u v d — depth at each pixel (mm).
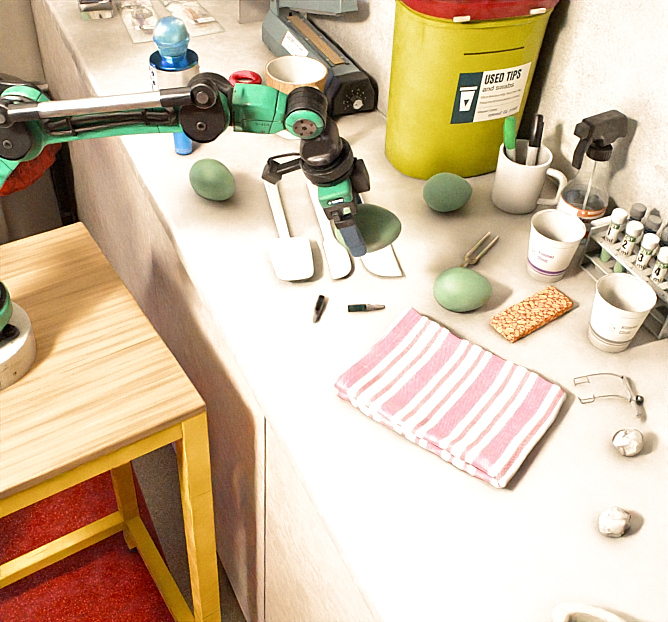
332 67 1453
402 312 1059
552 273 1141
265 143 1386
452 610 788
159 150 1352
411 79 1224
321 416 955
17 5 2250
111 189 1818
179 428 1062
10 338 1059
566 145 1301
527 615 788
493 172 1361
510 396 981
